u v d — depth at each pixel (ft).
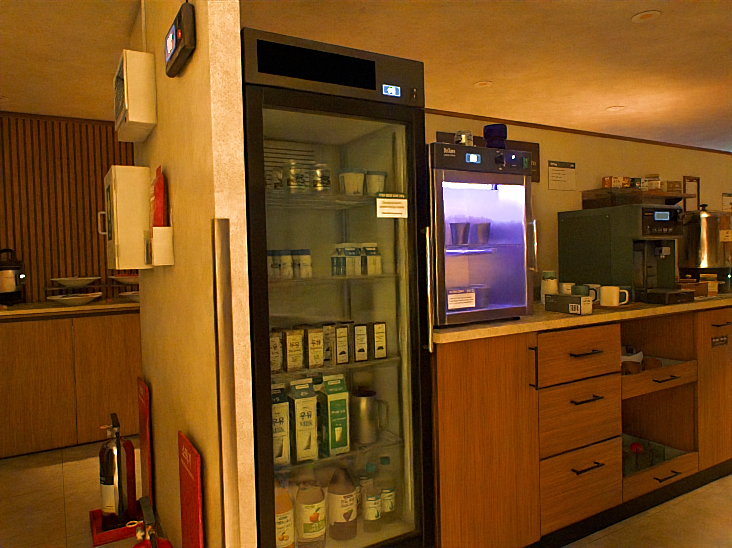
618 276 7.855
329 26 7.944
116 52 8.718
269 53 4.604
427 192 5.697
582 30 8.330
